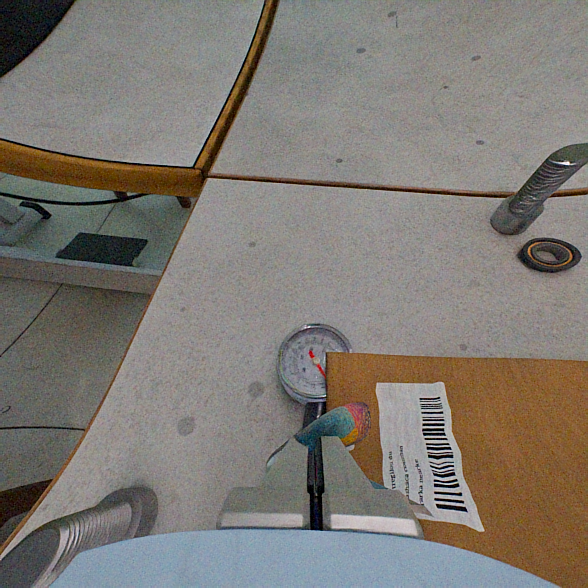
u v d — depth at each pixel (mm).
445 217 311
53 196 1499
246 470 211
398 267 285
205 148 392
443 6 502
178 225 1364
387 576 50
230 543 56
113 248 1219
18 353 1105
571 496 196
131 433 227
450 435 206
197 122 422
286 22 540
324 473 90
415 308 263
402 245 297
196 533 58
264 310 271
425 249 293
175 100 451
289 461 99
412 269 283
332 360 208
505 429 209
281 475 89
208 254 306
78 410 992
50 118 430
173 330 267
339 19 530
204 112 433
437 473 196
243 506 68
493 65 427
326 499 71
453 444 204
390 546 55
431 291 270
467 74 427
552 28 435
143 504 190
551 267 266
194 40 527
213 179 361
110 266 809
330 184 350
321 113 414
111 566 56
